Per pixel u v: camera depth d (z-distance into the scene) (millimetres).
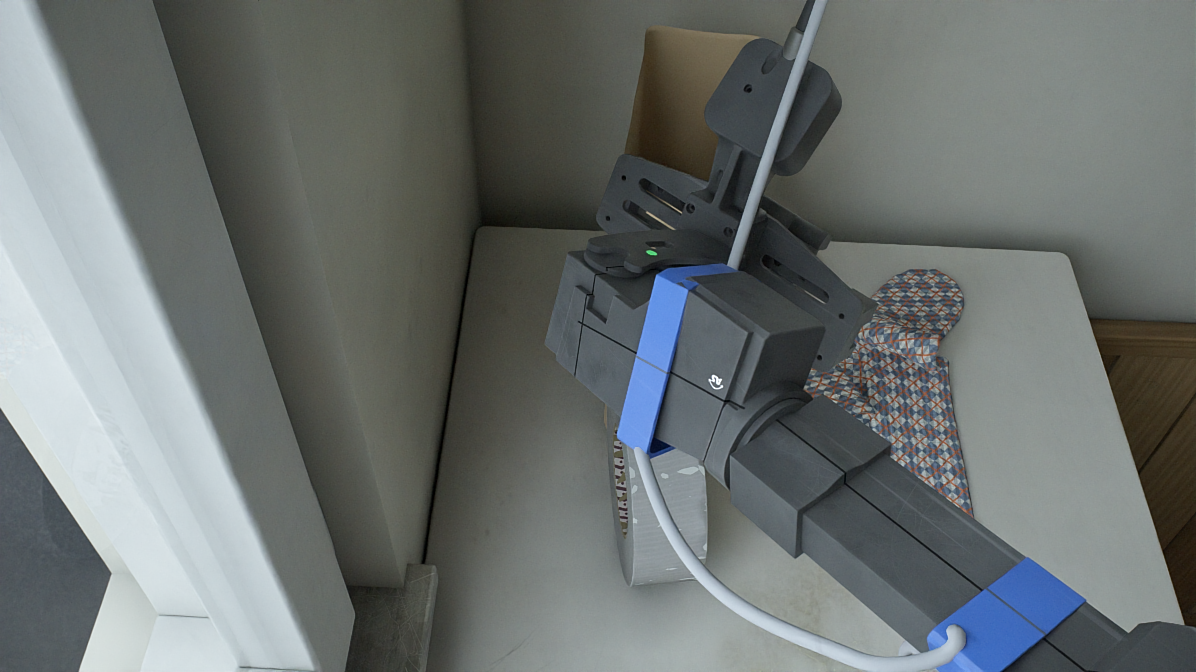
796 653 766
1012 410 906
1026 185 1031
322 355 543
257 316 521
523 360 927
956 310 968
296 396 570
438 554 809
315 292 506
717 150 501
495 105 983
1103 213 1054
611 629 775
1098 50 912
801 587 799
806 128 471
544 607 784
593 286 444
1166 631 312
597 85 962
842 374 901
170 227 367
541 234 1023
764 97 480
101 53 311
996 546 347
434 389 836
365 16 551
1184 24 888
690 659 762
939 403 901
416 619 721
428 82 747
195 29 397
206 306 405
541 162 1033
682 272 411
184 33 398
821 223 1079
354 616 680
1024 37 905
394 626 718
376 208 600
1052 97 951
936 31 905
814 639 337
